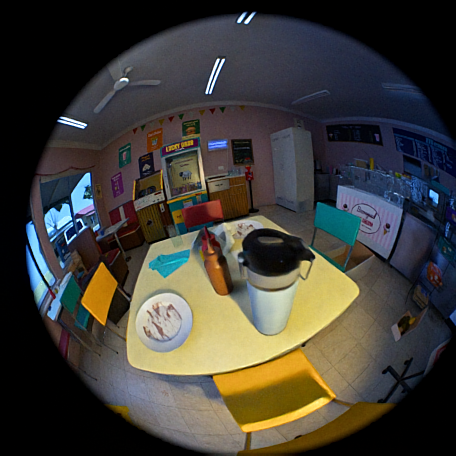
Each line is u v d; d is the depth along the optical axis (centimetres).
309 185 280.8
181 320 28.7
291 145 230.4
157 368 12.6
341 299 30.5
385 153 150.3
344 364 38.8
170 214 231.8
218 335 26.4
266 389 21.3
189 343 23.2
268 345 23.4
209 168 272.0
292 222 256.3
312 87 104.0
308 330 25.1
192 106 172.2
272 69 67.0
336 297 31.8
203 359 19.5
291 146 231.8
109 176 154.9
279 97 179.7
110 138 96.3
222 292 37.5
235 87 131.2
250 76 92.7
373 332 50.0
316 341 68.3
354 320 71.6
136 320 23.9
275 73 79.0
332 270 42.0
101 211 160.9
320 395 11.6
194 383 38.4
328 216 80.8
